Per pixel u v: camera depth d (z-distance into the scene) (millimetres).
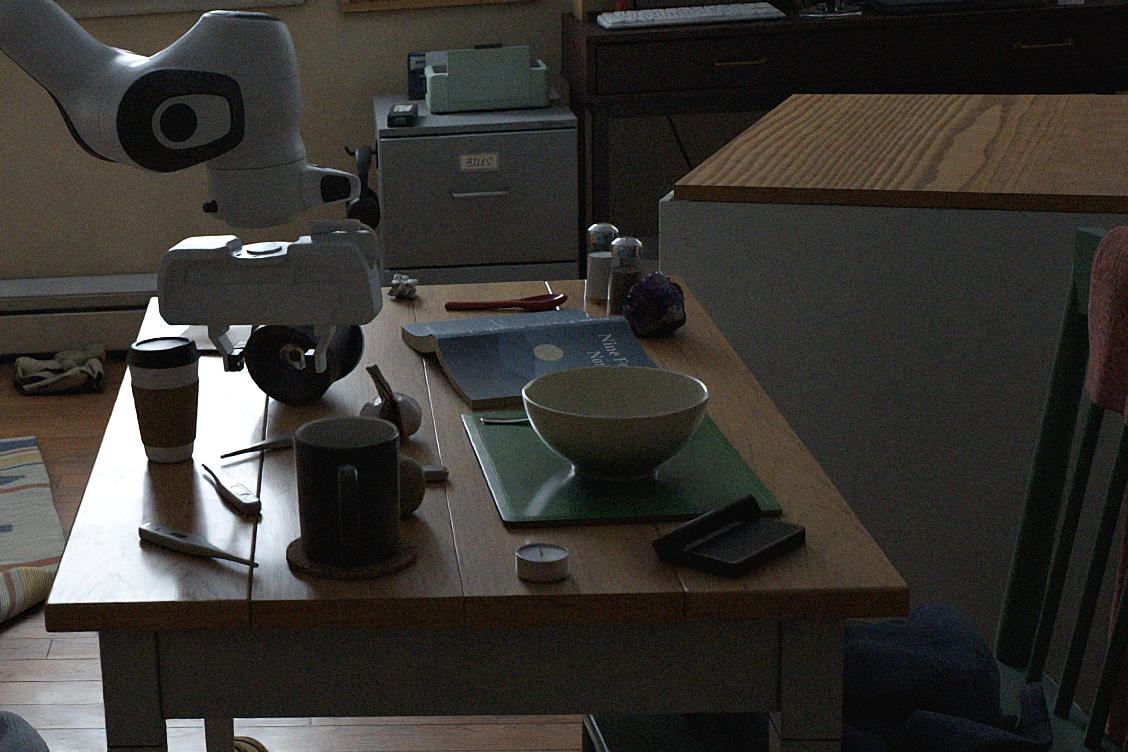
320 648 1508
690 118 4615
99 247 4877
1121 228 1735
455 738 2815
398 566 1492
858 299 2510
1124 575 1806
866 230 2484
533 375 1916
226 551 1561
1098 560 1752
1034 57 3984
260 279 1751
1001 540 2497
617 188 4679
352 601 1451
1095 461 2416
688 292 2223
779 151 2755
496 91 4239
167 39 4722
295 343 1900
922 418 2508
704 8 4195
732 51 4056
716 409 1812
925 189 2444
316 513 1494
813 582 1416
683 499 1578
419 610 1446
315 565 1502
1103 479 2417
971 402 2472
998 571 2508
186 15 4702
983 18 3972
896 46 4012
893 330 2498
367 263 1714
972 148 2670
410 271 4208
